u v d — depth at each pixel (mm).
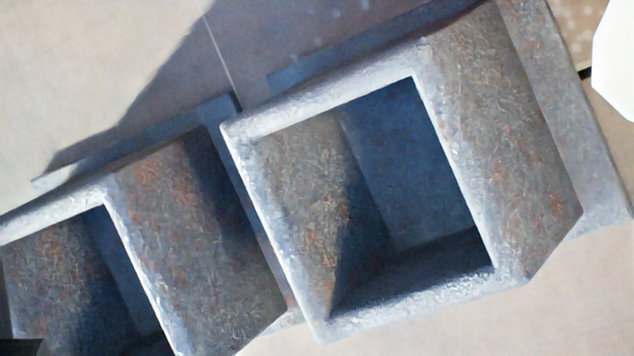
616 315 527
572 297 533
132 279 619
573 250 526
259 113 477
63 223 607
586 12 495
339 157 534
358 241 526
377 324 482
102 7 595
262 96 571
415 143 531
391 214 546
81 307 600
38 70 622
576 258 527
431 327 567
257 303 571
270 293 582
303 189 504
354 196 535
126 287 623
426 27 494
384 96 530
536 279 538
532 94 505
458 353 565
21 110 635
